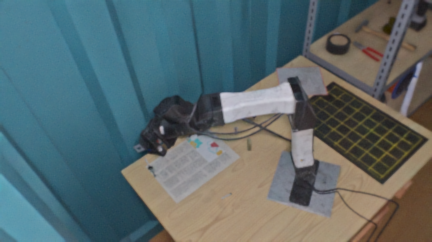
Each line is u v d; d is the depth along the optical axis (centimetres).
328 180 125.4
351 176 127.2
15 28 92.7
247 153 137.1
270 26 161.2
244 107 90.6
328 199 120.6
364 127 141.0
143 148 106.2
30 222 52.0
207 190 127.6
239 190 126.7
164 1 113.4
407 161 129.7
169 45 125.5
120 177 154.7
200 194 126.8
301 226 116.3
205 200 125.1
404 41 177.0
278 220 118.3
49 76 106.5
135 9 112.4
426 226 188.1
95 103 122.9
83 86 116.2
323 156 133.7
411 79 226.0
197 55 138.2
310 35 174.1
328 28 198.2
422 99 233.7
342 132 140.1
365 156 132.0
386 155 131.7
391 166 128.5
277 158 134.6
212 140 142.4
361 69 169.4
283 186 125.1
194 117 91.7
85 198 136.1
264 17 156.3
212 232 117.1
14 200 48.4
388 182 124.6
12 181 50.1
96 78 113.6
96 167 141.6
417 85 242.4
